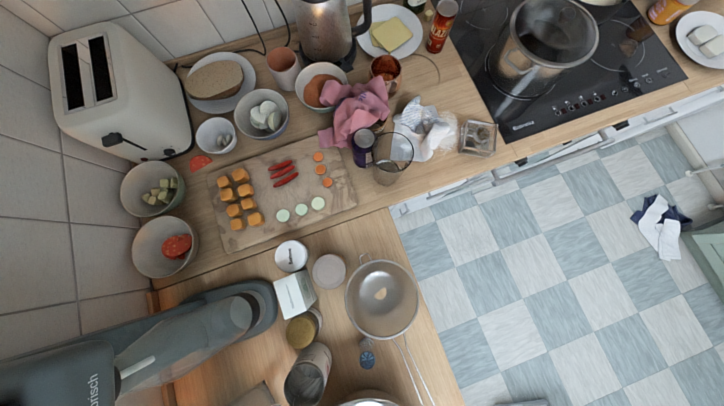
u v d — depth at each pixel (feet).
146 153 1.893
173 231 1.917
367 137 1.710
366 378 1.738
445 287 4.691
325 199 1.955
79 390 0.624
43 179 1.433
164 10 1.868
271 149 2.111
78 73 1.680
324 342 1.788
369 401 1.701
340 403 1.441
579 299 4.635
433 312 4.598
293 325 1.568
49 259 1.332
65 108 1.521
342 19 1.870
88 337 1.015
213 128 2.060
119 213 1.827
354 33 2.108
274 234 1.898
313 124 2.160
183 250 1.856
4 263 1.162
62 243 1.415
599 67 2.254
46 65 1.680
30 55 1.601
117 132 1.587
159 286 1.876
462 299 4.644
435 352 1.771
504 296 4.652
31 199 1.346
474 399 4.294
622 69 2.248
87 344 0.684
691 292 4.652
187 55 2.233
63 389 0.596
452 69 2.272
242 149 2.112
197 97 2.039
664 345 4.462
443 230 4.922
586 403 4.273
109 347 0.723
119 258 1.709
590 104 2.174
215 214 1.934
